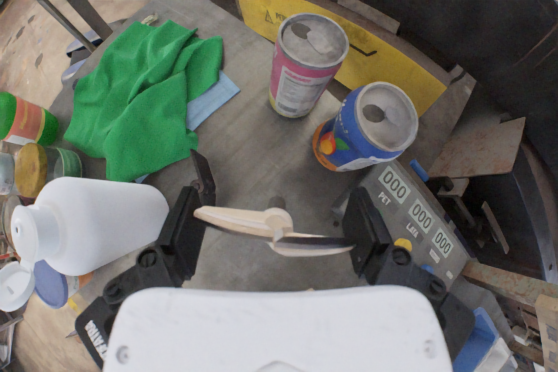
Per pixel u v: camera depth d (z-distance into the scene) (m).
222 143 0.252
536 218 0.318
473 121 0.545
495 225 0.427
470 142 0.501
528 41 0.218
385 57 0.572
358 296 0.056
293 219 0.259
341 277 0.263
